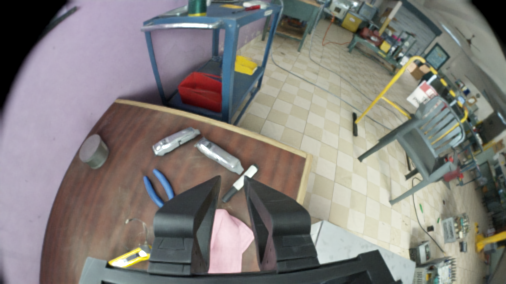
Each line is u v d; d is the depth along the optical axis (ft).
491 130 10.103
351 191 3.824
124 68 1.318
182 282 0.178
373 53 9.982
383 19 7.535
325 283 0.225
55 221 0.842
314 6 3.669
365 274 0.227
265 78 4.583
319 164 3.856
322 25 9.804
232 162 1.415
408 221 4.030
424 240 4.001
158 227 0.209
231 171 1.490
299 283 0.203
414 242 3.858
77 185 1.056
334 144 4.196
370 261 0.238
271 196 0.319
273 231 0.246
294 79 4.883
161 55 1.841
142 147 1.369
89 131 1.266
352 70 6.503
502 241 6.589
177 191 1.327
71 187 1.023
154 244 0.203
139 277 0.166
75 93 0.772
